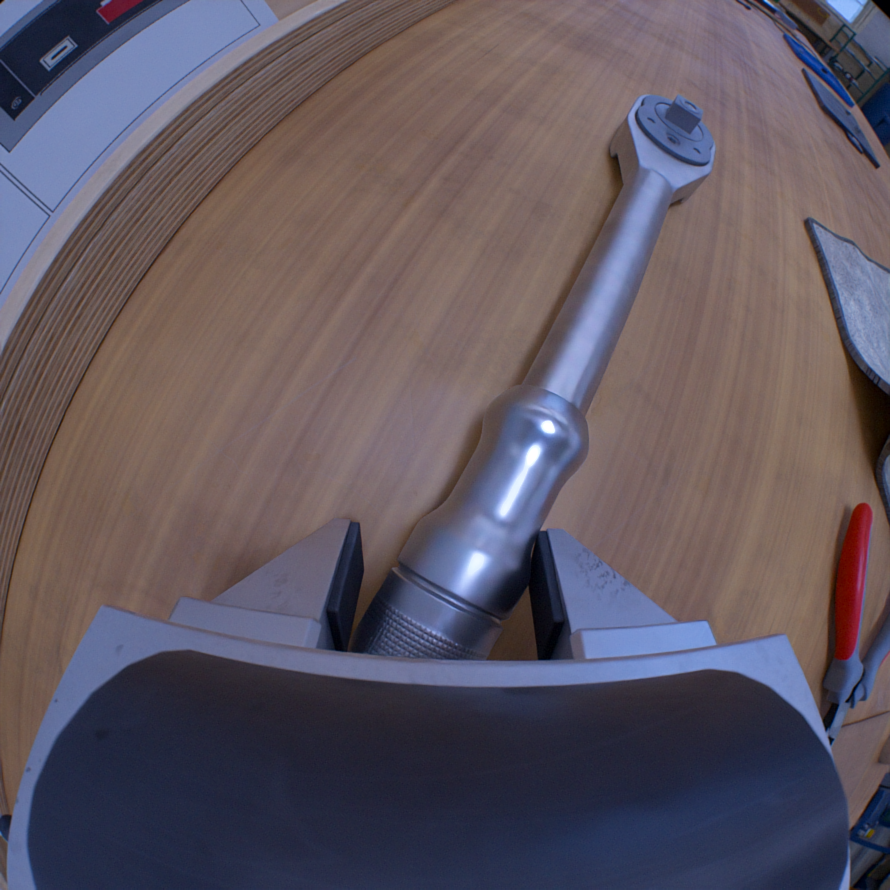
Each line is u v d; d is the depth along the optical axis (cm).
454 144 13.1
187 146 9.5
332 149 12.6
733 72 17.9
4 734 8.1
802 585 12.1
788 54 25.0
